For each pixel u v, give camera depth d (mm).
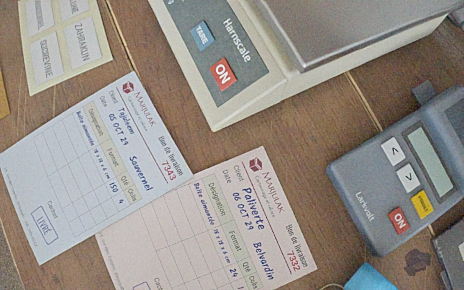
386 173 388
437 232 401
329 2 351
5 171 408
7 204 399
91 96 435
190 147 423
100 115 429
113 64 449
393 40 407
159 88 441
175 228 398
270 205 406
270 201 407
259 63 381
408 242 398
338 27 343
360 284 343
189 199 406
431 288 383
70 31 459
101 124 426
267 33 375
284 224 401
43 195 401
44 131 423
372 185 386
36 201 399
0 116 427
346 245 397
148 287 380
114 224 397
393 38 400
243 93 390
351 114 437
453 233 384
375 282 335
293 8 347
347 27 344
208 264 388
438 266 390
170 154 417
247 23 388
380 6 353
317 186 414
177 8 428
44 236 388
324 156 423
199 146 423
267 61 378
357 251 395
